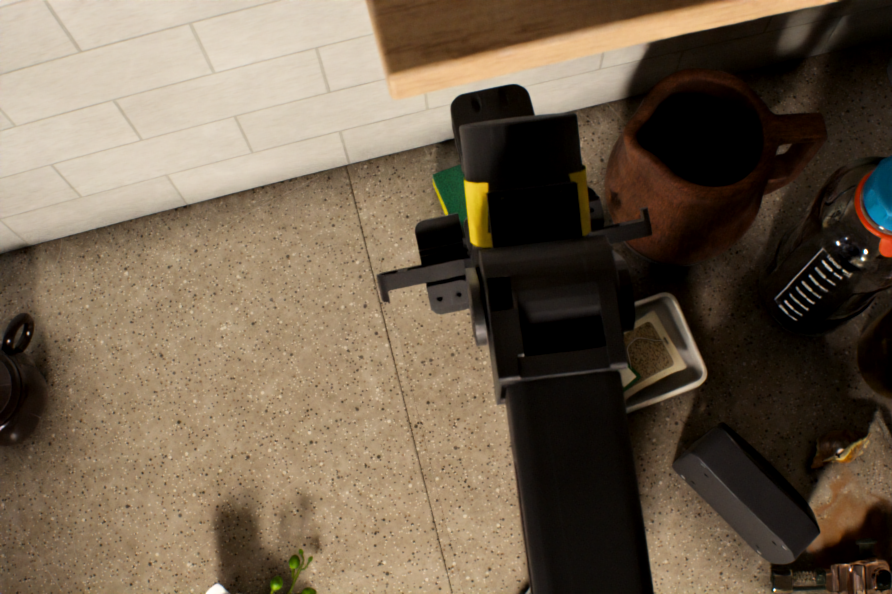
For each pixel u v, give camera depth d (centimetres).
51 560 93.8
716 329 97.2
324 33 79.1
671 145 98.6
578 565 48.7
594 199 70.9
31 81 74.7
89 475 95.7
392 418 96.2
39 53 71.7
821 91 102.9
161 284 100.0
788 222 99.6
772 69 103.7
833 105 102.5
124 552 93.8
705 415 95.3
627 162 86.6
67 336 99.1
